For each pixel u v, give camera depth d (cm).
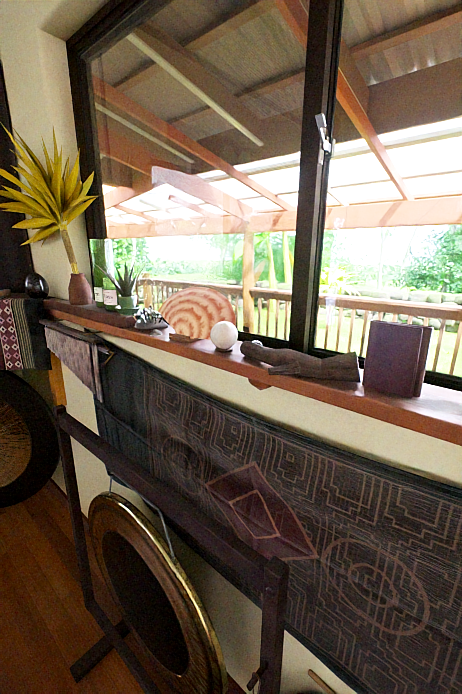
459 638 51.0
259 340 77.5
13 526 166.4
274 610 50.9
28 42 102.4
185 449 91.0
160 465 100.9
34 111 109.3
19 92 113.7
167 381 88.5
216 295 80.5
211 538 58.7
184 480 93.6
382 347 49.9
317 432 61.4
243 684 97.4
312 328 71.5
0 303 118.8
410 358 47.5
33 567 144.9
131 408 104.9
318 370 55.1
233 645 96.6
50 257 125.5
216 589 96.4
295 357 56.3
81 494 159.8
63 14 91.9
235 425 75.3
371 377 52.1
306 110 59.2
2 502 151.6
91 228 117.2
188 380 84.3
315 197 61.7
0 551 152.5
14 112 119.8
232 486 79.6
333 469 59.8
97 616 118.7
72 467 107.7
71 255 108.9
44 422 140.3
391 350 49.1
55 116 105.5
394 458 52.7
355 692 68.7
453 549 48.9
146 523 77.6
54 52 102.0
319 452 60.2
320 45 55.4
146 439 102.6
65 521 169.8
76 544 115.8
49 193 99.9
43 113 105.5
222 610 96.6
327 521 63.1
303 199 63.1
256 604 83.3
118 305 98.6
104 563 103.1
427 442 48.9
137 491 77.8
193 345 76.0
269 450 69.1
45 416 139.4
